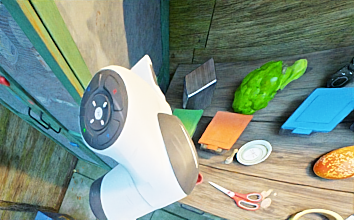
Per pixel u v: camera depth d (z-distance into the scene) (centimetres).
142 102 16.8
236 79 76.6
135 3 57.2
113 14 51.8
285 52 74.1
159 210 169.8
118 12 53.0
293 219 65.4
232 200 74.3
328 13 63.9
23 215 188.0
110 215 25.5
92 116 17.6
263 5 65.5
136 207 23.1
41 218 169.7
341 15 63.9
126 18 56.2
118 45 57.1
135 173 19.6
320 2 62.6
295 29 67.9
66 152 200.4
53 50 40.9
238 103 68.5
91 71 51.8
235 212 73.7
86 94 17.6
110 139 17.0
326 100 61.7
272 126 70.9
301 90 69.1
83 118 18.3
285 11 65.3
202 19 72.8
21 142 152.8
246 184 72.7
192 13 72.6
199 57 84.5
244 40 73.5
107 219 26.1
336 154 62.0
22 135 151.2
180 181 19.0
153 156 18.1
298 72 66.1
